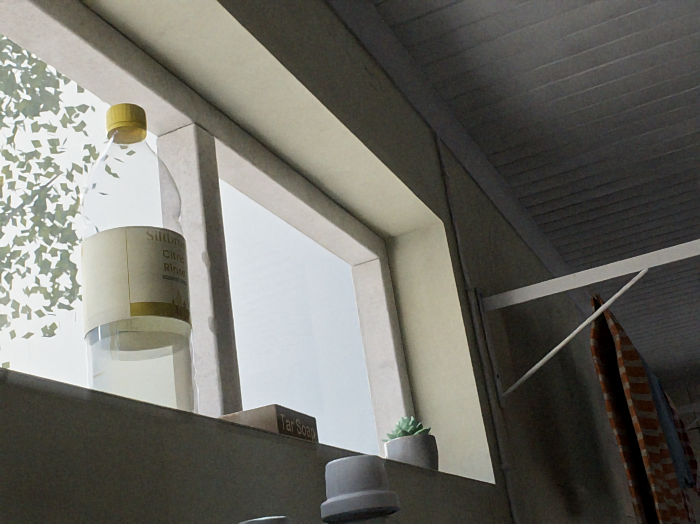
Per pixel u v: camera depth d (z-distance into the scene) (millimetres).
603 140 1757
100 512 509
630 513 2486
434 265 1423
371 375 1368
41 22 784
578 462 1958
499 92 1532
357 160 1200
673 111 1688
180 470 591
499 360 1534
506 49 1414
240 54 943
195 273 913
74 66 849
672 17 1399
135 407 565
